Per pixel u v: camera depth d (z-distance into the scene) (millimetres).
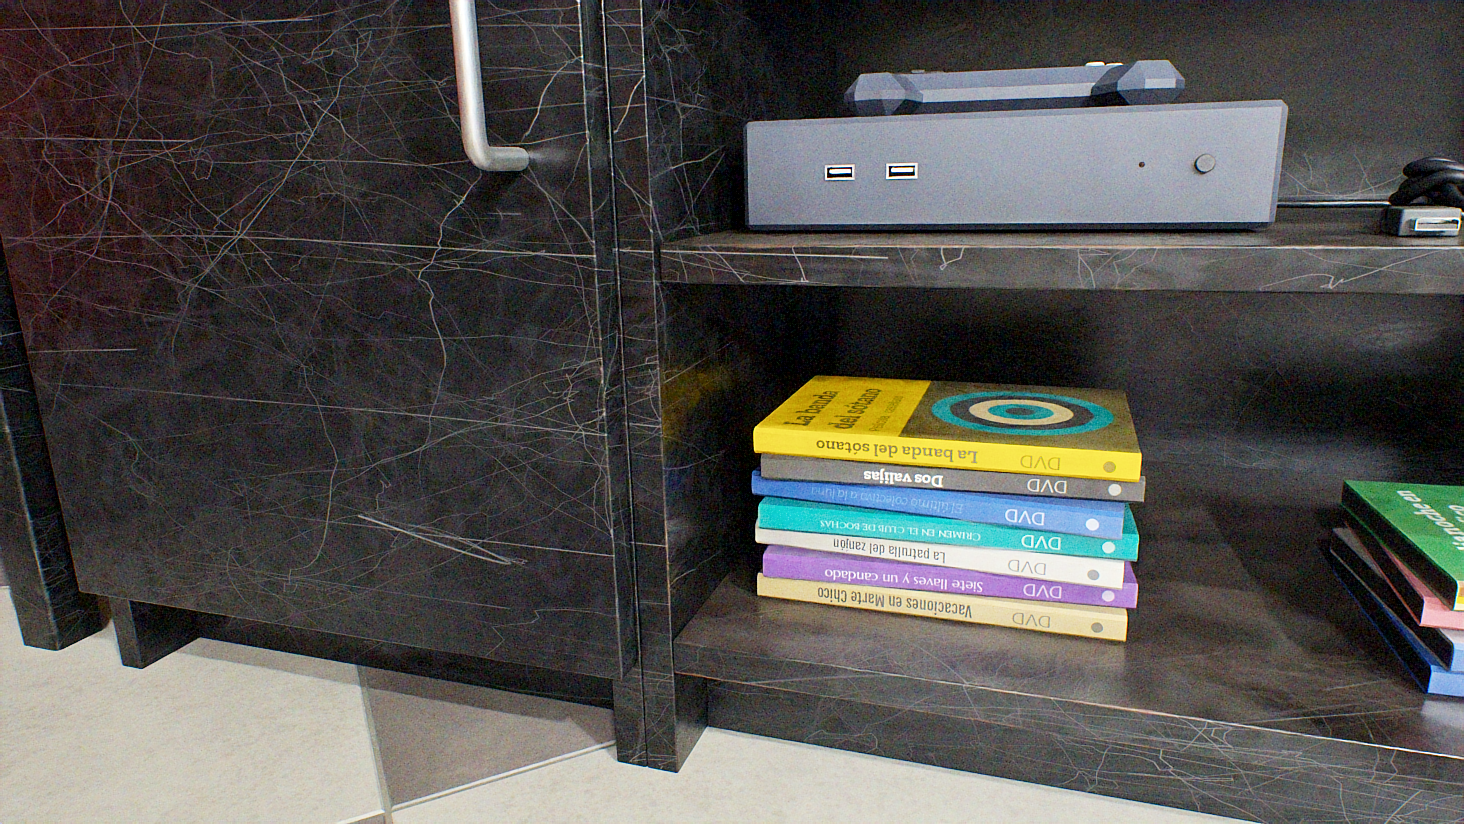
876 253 394
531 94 403
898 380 595
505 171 416
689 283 426
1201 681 423
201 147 467
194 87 459
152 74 465
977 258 382
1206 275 356
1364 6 619
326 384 479
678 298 453
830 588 502
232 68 449
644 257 424
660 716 485
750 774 490
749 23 530
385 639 510
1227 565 543
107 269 507
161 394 518
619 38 403
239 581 535
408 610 499
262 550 523
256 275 476
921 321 765
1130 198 412
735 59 511
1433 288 334
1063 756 467
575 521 450
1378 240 355
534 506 456
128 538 556
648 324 432
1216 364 702
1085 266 369
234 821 464
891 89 456
